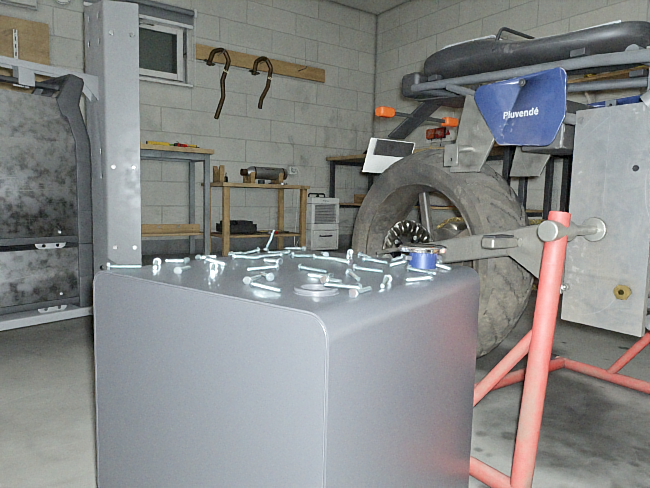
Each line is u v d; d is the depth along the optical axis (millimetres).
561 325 2023
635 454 993
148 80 3834
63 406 1149
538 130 957
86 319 1933
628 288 825
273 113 4508
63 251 1509
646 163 804
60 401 1176
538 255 960
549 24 3537
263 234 4093
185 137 4070
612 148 846
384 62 5005
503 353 1632
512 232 1034
